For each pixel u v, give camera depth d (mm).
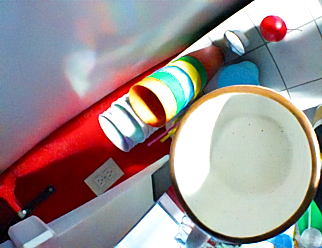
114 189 73
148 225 632
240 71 282
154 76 253
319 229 385
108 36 147
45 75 128
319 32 189
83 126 507
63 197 438
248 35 293
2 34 56
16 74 93
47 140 445
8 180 366
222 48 354
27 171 400
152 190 93
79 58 149
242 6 428
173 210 675
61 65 135
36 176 411
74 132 490
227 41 280
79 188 467
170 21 216
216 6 270
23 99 133
